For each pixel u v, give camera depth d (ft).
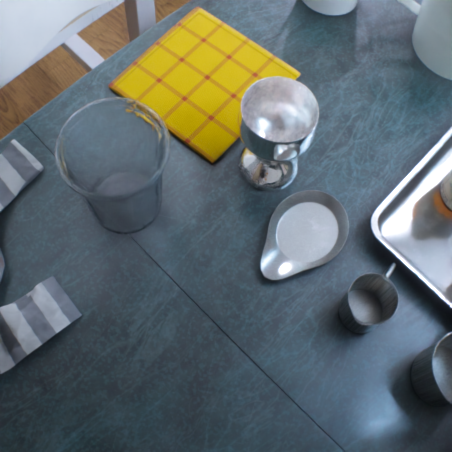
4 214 2.392
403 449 2.084
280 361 2.204
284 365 2.198
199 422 2.114
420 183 2.483
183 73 2.629
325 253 2.356
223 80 2.619
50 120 2.558
